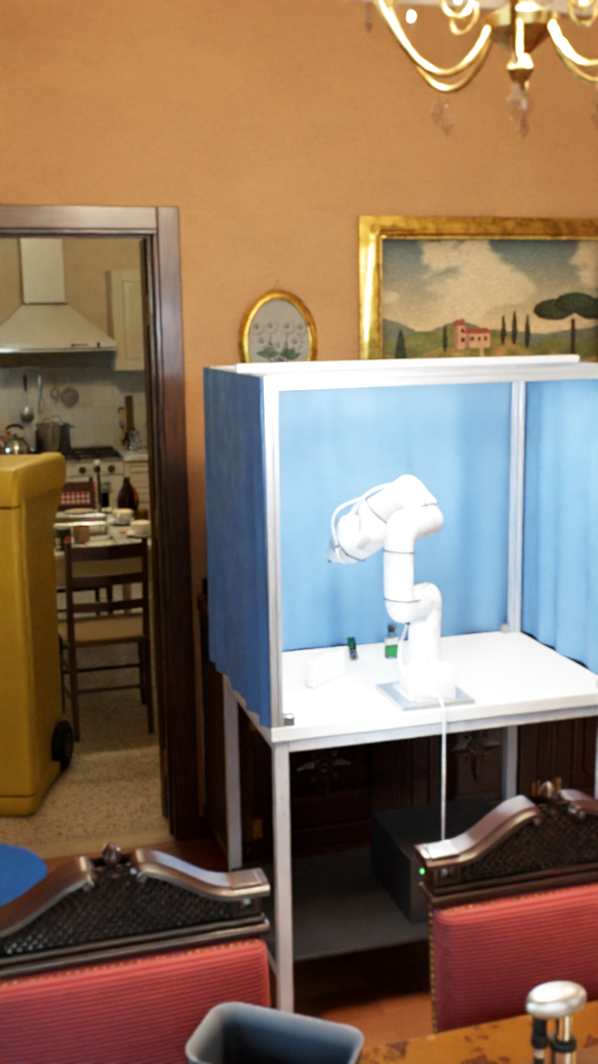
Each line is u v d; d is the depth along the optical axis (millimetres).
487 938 1793
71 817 4305
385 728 2830
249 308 3831
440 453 3417
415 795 3792
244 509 2791
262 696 2755
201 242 3764
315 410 3289
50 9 3515
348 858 3452
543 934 1814
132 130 3643
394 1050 1665
